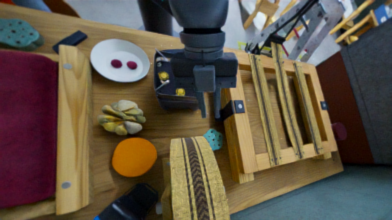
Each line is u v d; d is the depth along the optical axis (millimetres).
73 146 224
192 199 110
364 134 633
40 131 204
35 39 257
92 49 303
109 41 302
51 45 276
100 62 294
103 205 261
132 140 282
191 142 165
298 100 553
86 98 265
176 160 131
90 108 274
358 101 641
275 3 1397
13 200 182
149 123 320
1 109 193
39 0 442
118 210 219
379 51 561
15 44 244
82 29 303
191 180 118
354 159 679
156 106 334
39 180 196
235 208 363
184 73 195
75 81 242
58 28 286
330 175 547
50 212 221
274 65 420
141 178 293
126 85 316
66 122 226
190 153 142
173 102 299
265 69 417
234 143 345
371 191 390
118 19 1086
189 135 352
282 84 423
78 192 219
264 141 446
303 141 522
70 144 223
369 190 398
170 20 624
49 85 222
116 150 268
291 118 412
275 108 496
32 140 197
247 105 447
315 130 439
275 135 366
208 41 158
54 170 213
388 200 330
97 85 294
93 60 283
